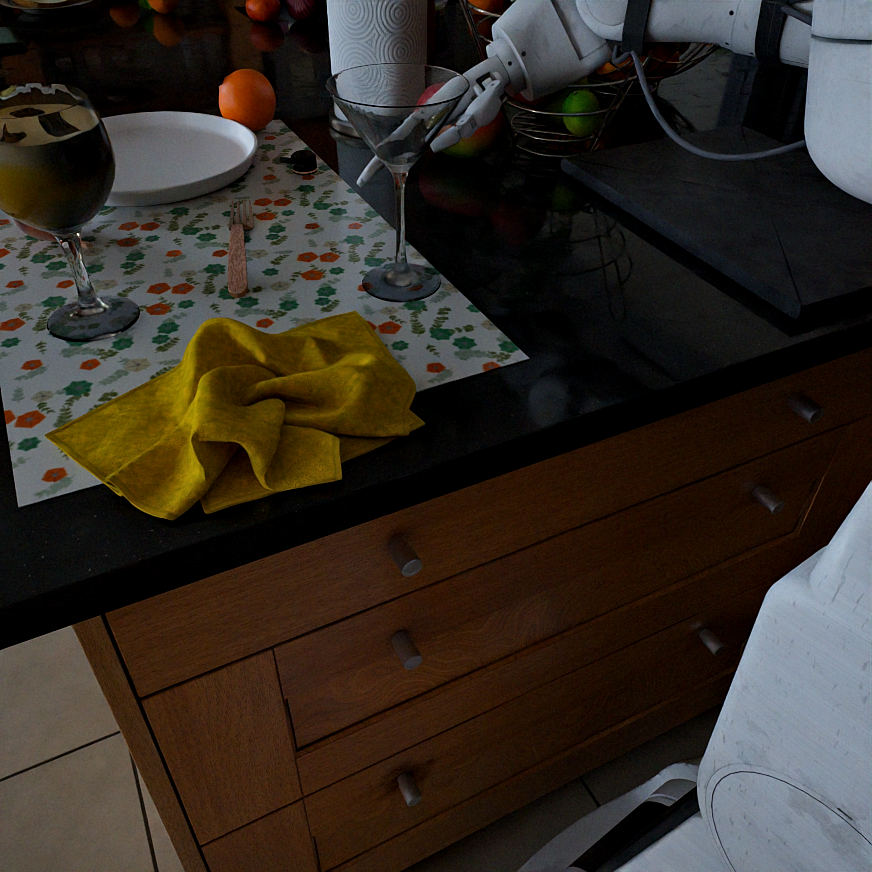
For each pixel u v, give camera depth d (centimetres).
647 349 69.1
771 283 74.8
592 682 100.9
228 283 75.9
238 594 61.1
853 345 74.3
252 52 140.4
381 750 86.1
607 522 79.8
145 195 88.1
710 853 54.2
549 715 100.9
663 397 65.4
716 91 125.3
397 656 77.9
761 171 95.8
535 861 92.3
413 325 71.6
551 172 99.7
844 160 8.8
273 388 59.9
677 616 100.9
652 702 116.5
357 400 58.0
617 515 79.9
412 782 90.8
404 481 56.9
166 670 62.5
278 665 68.8
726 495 87.9
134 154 100.3
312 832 89.9
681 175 94.8
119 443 58.0
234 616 62.4
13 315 72.2
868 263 77.9
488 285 77.5
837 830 38.2
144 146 102.5
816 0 9.3
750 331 71.4
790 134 110.5
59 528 52.2
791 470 91.4
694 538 92.0
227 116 105.5
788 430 85.5
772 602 36.0
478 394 63.9
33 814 128.1
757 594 108.6
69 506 53.7
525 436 60.2
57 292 75.4
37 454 57.6
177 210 89.8
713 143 103.0
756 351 69.0
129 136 105.2
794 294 73.2
